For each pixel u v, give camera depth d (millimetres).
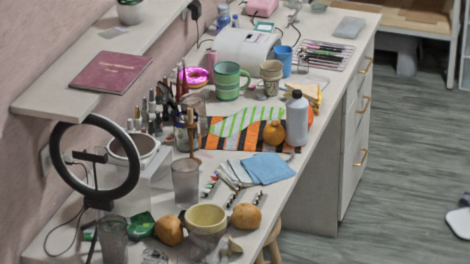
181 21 3821
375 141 4828
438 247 4152
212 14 4128
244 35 3815
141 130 3339
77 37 3045
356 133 4182
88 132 3219
